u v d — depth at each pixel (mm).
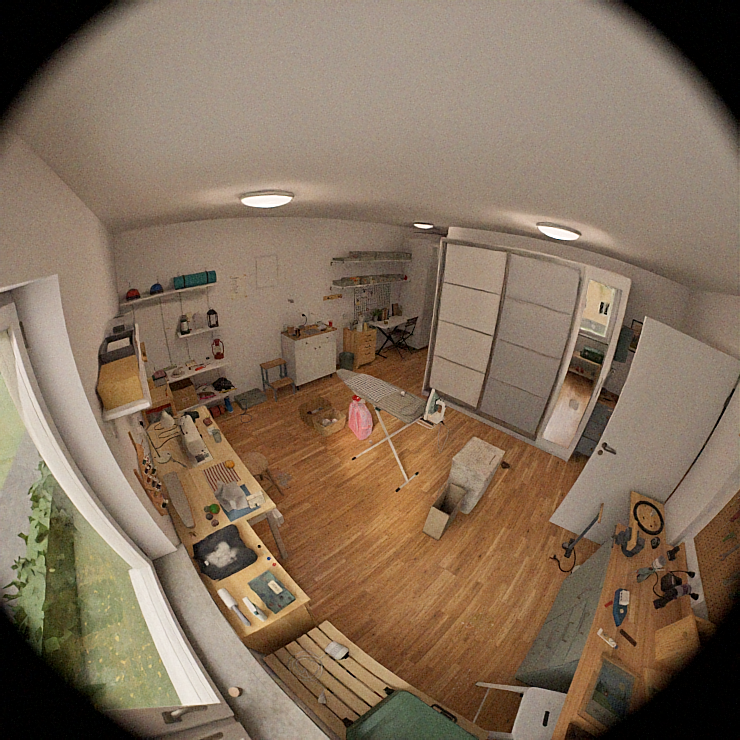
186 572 844
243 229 3065
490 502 2369
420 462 2922
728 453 563
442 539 2023
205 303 3054
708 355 830
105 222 1171
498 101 314
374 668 763
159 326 2690
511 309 2954
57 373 467
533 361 2913
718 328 956
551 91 219
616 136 248
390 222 4228
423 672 942
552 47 125
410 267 5332
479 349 3437
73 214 492
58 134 166
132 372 820
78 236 593
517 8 89
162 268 2498
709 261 541
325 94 367
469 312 3400
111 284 1660
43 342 410
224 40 149
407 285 5509
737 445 507
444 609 1414
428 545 1974
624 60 88
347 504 2371
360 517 2242
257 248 3307
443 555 1873
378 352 5550
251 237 3186
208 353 3290
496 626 1201
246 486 1605
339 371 2892
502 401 3330
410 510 2328
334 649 818
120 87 153
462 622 1289
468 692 743
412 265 5285
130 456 964
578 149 383
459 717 452
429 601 1491
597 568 966
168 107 274
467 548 1916
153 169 598
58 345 457
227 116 398
